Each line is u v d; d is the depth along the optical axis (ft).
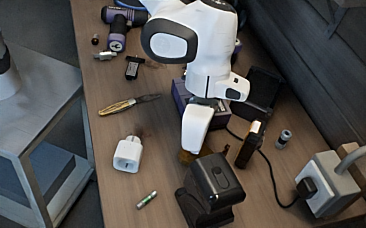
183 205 2.386
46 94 3.550
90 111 2.902
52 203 4.767
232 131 2.990
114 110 2.898
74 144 6.017
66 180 5.024
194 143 2.155
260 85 3.176
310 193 2.251
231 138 2.937
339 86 2.860
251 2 4.028
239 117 3.112
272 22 3.669
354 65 2.681
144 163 2.646
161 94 3.156
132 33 3.686
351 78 2.726
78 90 3.696
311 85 3.194
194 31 1.990
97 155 2.630
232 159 2.794
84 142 6.075
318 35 3.024
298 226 2.490
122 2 4.024
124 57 3.414
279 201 2.580
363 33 2.562
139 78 3.250
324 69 3.005
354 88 2.710
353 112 2.750
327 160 2.284
